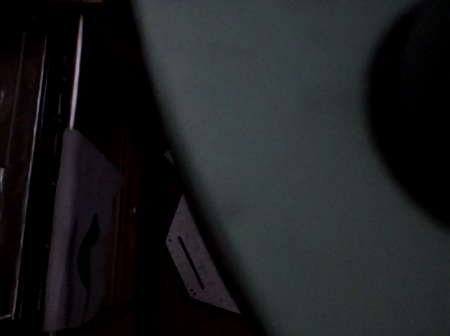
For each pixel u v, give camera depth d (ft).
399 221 0.322
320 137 0.334
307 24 0.359
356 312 0.302
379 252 0.314
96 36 2.375
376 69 0.347
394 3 0.371
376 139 0.332
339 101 0.343
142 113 3.637
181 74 0.339
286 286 0.303
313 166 0.327
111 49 2.523
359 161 0.331
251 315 0.411
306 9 0.362
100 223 2.307
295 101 0.340
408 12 0.364
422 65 0.282
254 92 0.339
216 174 0.319
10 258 1.920
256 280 0.305
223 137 0.327
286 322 0.297
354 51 0.356
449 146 0.273
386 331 0.300
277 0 0.362
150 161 4.944
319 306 0.301
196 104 0.333
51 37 2.215
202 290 3.806
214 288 3.819
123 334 3.559
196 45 0.345
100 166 2.262
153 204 4.819
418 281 0.311
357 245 0.314
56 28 2.290
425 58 0.280
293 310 0.299
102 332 2.791
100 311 3.171
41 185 2.087
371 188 0.326
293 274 0.305
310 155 0.329
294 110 0.338
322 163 0.328
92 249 2.331
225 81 0.339
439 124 0.273
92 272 2.331
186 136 0.328
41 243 1.995
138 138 4.198
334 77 0.348
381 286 0.308
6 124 2.074
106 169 2.350
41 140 2.090
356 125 0.339
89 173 2.127
